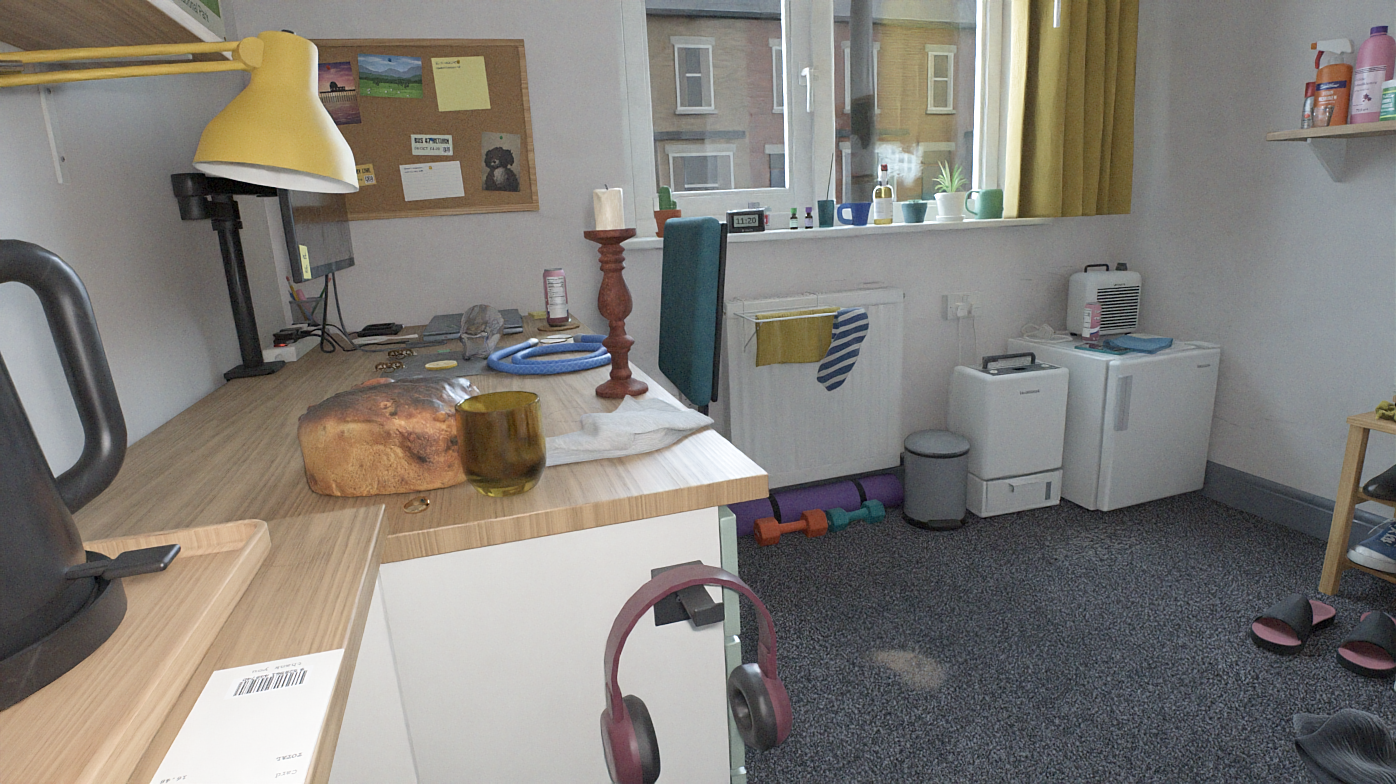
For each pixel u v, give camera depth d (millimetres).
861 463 2307
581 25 1855
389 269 1841
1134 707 1353
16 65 514
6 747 272
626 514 633
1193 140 2187
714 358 1569
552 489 656
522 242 1930
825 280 2235
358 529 490
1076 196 2125
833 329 1992
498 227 1903
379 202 1790
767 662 670
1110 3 2043
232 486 704
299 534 486
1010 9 2390
